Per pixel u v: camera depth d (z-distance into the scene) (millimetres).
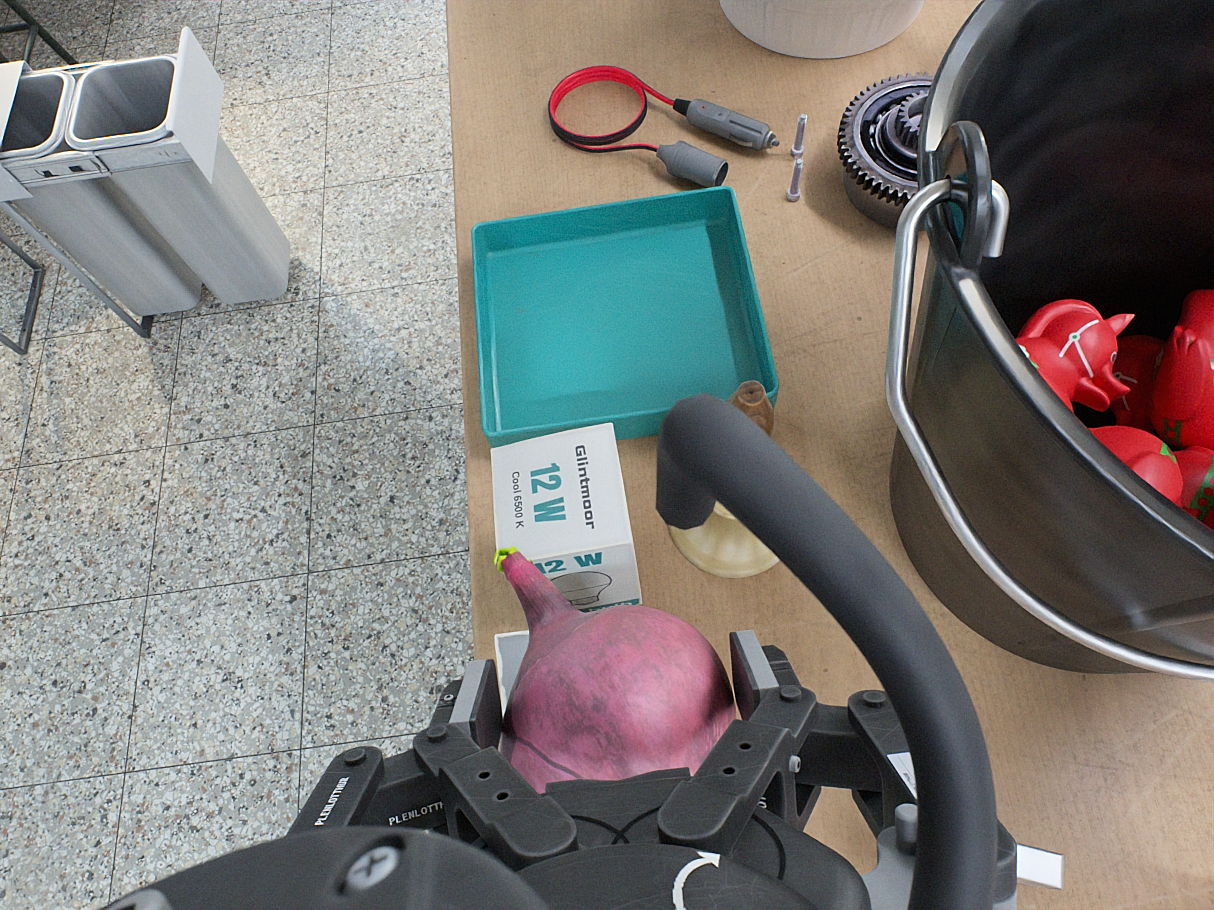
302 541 1485
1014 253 449
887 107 587
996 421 282
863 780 185
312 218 1797
